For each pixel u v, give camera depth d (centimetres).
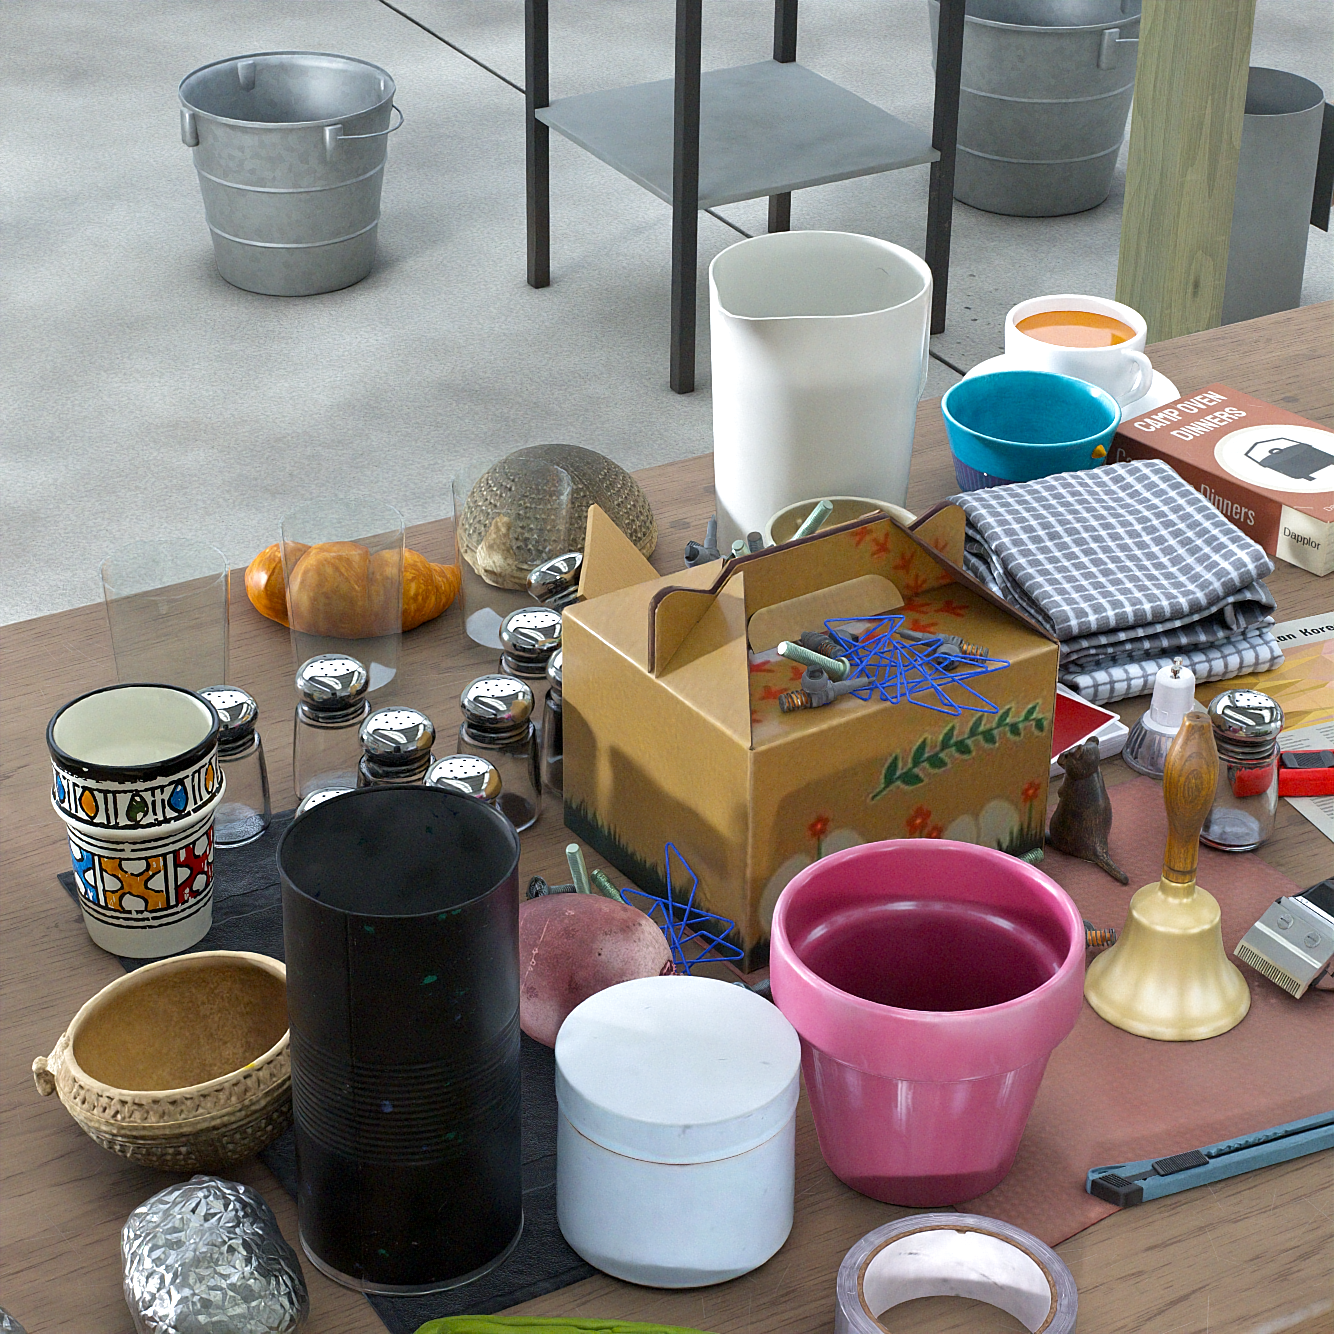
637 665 159.8
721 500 192.2
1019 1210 143.6
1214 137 348.8
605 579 180.5
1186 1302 138.6
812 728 154.6
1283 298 414.2
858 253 192.5
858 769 157.5
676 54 375.9
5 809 171.9
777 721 155.0
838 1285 133.7
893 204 452.9
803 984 138.1
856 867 146.8
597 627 162.7
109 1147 141.5
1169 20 343.0
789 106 414.3
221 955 148.0
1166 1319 137.7
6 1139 147.3
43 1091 144.3
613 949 148.4
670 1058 137.7
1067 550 185.8
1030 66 434.8
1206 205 352.7
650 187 389.9
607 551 183.0
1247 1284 139.7
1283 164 403.6
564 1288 138.8
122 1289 138.4
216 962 148.5
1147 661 182.8
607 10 526.3
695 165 382.0
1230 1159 145.6
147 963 159.3
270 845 168.8
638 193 455.3
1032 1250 135.8
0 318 413.7
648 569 187.0
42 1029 154.7
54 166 461.1
